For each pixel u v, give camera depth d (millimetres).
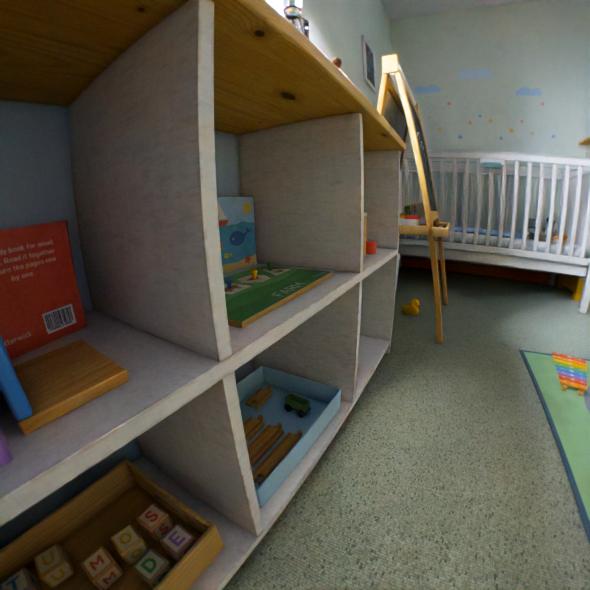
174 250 251
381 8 1679
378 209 922
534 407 665
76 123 307
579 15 1183
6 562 225
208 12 172
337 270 623
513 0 1357
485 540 358
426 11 1709
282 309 398
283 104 452
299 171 598
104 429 166
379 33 1668
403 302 1615
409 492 488
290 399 688
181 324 278
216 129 579
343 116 513
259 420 628
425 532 398
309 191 601
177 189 228
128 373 238
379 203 914
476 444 582
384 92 920
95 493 364
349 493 503
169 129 214
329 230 605
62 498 361
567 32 1273
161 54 196
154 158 234
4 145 254
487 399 737
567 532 325
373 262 709
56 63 205
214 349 261
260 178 653
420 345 1103
